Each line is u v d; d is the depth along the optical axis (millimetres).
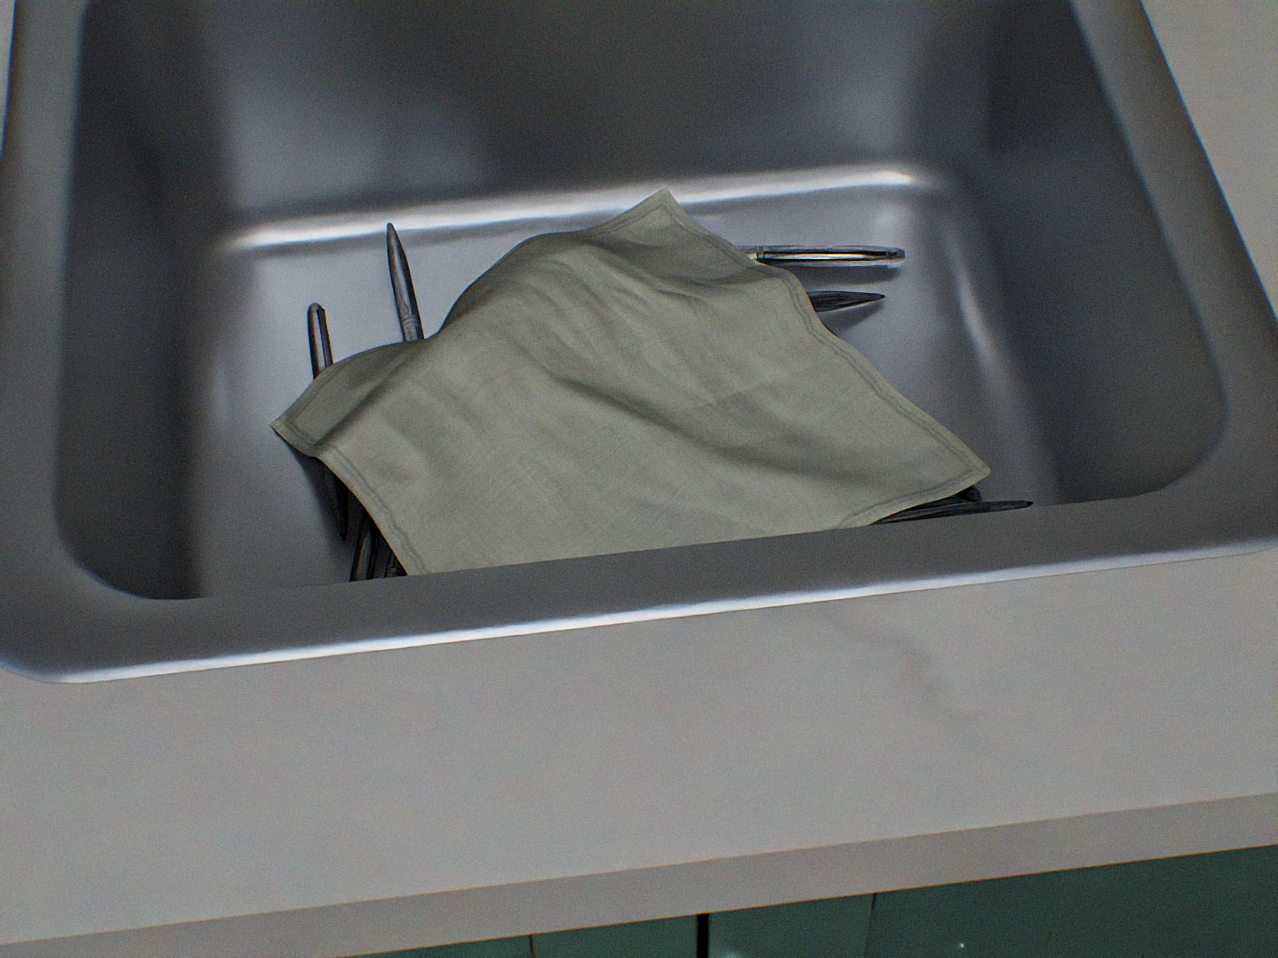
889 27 940
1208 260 743
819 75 956
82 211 781
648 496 850
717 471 843
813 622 652
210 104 923
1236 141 783
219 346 939
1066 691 635
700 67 944
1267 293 735
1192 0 834
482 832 608
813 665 642
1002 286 939
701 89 953
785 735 626
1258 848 690
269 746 626
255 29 899
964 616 652
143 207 899
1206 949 769
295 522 879
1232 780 615
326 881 598
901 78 961
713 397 902
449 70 928
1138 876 695
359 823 610
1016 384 913
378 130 948
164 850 605
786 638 648
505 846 605
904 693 635
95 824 611
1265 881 729
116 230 837
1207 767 618
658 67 941
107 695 638
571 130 962
